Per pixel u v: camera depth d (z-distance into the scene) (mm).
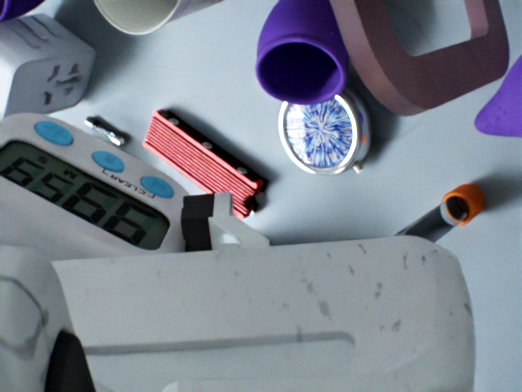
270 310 197
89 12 538
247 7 469
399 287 199
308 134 452
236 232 242
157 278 211
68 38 534
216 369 184
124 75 534
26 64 496
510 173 409
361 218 464
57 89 534
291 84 437
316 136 449
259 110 483
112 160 289
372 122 441
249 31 473
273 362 185
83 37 546
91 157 285
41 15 547
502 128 375
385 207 454
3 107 504
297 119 453
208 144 502
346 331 188
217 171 499
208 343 190
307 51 444
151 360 188
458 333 176
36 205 245
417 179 439
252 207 497
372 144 448
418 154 435
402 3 417
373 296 198
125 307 201
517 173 407
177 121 511
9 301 88
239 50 480
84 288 209
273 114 479
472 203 406
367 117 436
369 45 262
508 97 364
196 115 510
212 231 253
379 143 446
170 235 268
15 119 282
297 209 486
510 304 426
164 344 190
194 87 505
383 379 161
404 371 163
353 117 431
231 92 491
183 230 255
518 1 384
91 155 287
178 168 514
